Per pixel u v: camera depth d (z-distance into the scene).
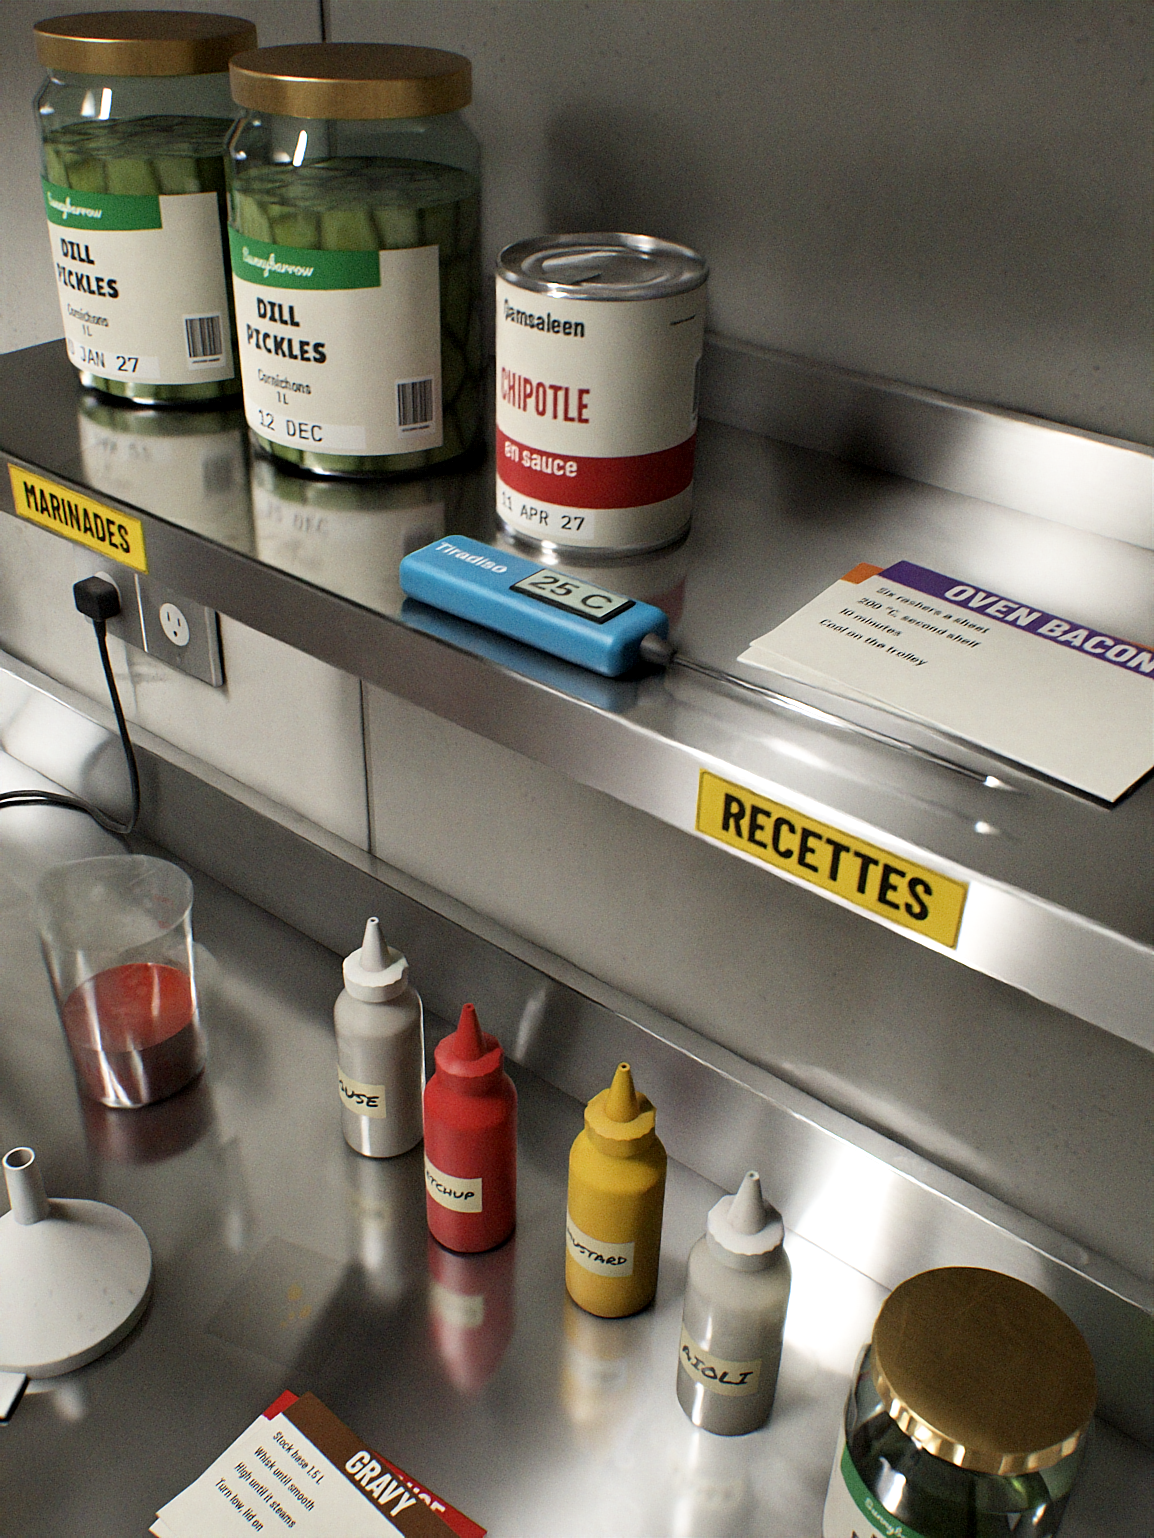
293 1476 0.845
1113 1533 0.833
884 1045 0.912
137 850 1.332
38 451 0.725
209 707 1.237
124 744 1.284
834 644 0.577
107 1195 1.011
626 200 0.781
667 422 0.621
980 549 0.660
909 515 0.688
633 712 0.537
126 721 1.321
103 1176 1.025
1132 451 0.652
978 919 0.469
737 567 0.638
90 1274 0.911
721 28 0.709
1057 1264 0.863
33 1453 0.856
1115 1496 0.852
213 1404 0.885
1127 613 0.612
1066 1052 0.827
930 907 0.478
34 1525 0.821
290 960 1.215
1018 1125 0.871
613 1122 0.874
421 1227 0.996
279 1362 0.909
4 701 1.414
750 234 0.744
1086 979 0.452
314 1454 0.857
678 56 0.729
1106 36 0.605
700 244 0.764
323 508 0.678
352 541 0.650
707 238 0.760
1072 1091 0.836
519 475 0.638
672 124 0.746
